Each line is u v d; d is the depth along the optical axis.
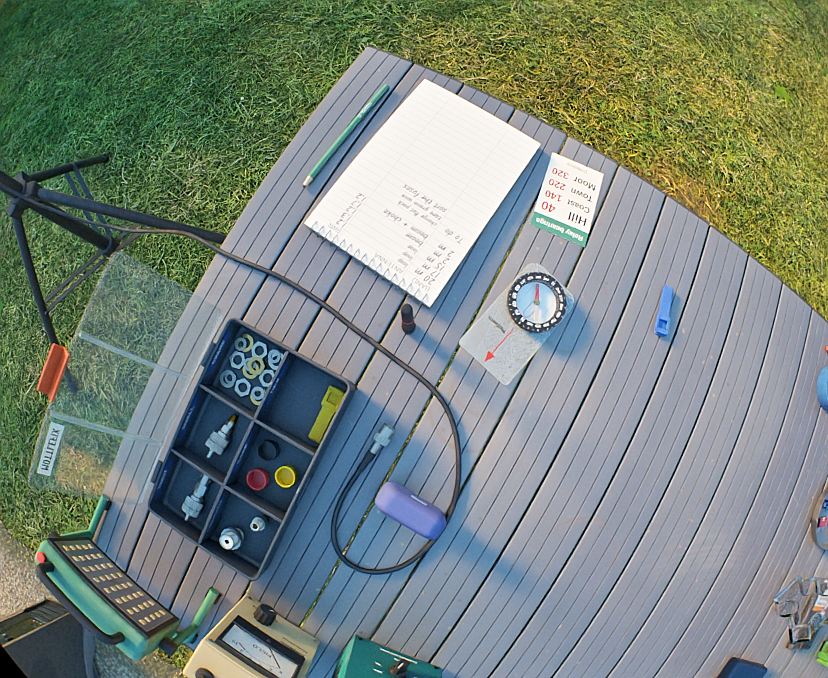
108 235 1.007
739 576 0.396
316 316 0.441
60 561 0.274
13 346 1.119
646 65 1.329
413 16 1.341
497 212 0.458
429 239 0.442
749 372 0.437
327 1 1.352
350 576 0.395
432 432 0.421
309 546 0.399
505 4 1.364
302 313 0.436
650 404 0.429
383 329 0.435
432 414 0.423
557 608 0.392
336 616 0.386
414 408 0.424
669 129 1.271
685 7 1.416
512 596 0.394
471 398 0.428
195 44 1.310
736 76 1.362
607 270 0.452
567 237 0.454
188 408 0.386
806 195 1.284
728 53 1.369
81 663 0.858
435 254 0.439
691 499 0.412
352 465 0.414
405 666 0.332
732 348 0.441
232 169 1.221
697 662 0.376
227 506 0.398
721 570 0.399
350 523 0.404
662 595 0.395
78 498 1.050
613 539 0.405
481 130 0.464
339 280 0.442
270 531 0.396
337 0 1.353
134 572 0.383
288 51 1.299
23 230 0.699
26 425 1.077
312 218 0.443
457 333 0.436
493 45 1.325
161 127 1.255
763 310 0.449
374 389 0.426
